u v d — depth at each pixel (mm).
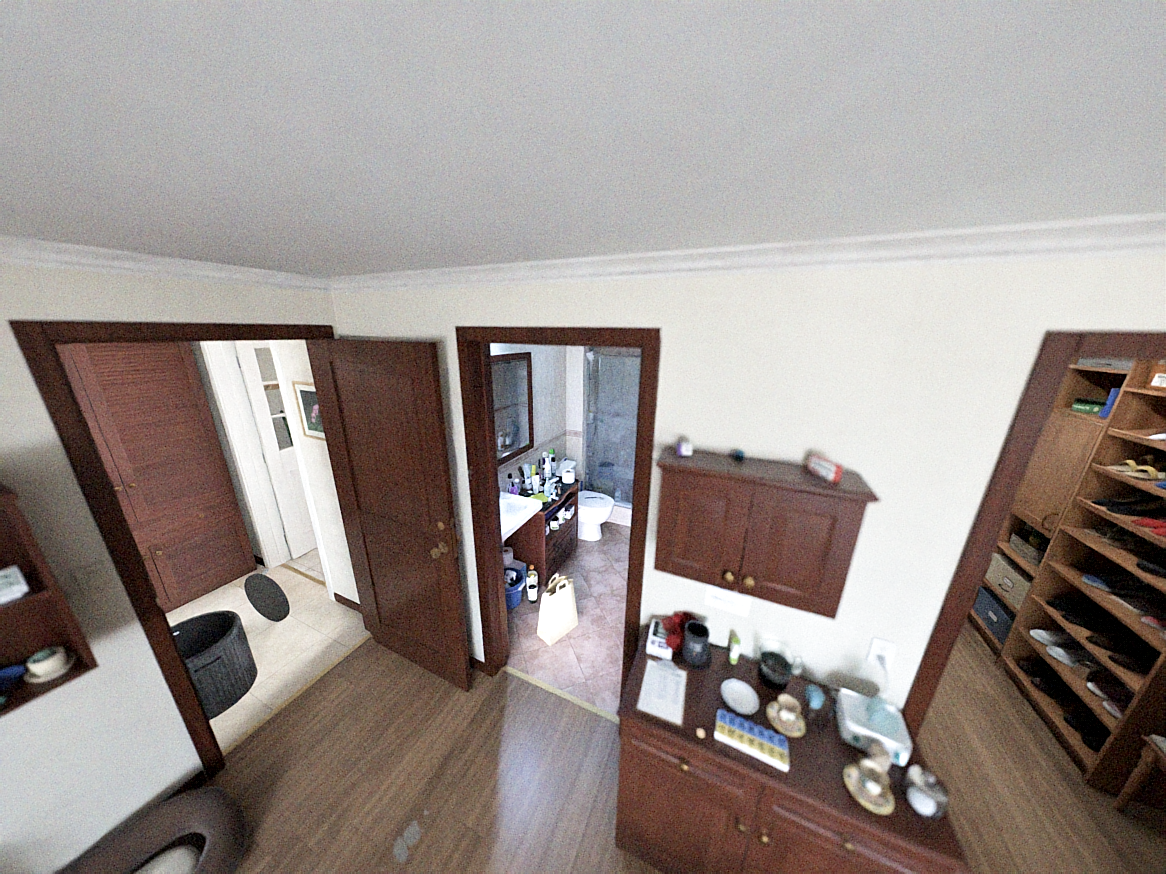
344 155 528
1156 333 813
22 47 328
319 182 627
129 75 364
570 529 3390
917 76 352
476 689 2150
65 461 1223
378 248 1143
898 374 1032
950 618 1127
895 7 278
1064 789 1708
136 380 2393
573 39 312
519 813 1601
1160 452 1808
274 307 1706
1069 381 2203
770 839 1129
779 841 1124
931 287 956
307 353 2156
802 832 1072
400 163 551
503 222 850
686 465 1164
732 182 607
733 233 922
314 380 2034
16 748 1208
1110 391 2144
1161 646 1529
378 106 410
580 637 2522
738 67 343
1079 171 552
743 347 1179
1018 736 1931
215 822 1435
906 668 1232
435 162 547
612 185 626
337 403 1929
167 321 1396
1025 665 2187
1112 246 805
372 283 1756
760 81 362
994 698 2131
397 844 1499
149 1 280
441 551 1873
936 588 1133
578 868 1440
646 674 1372
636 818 1381
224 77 365
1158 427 1789
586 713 2022
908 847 927
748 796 1120
